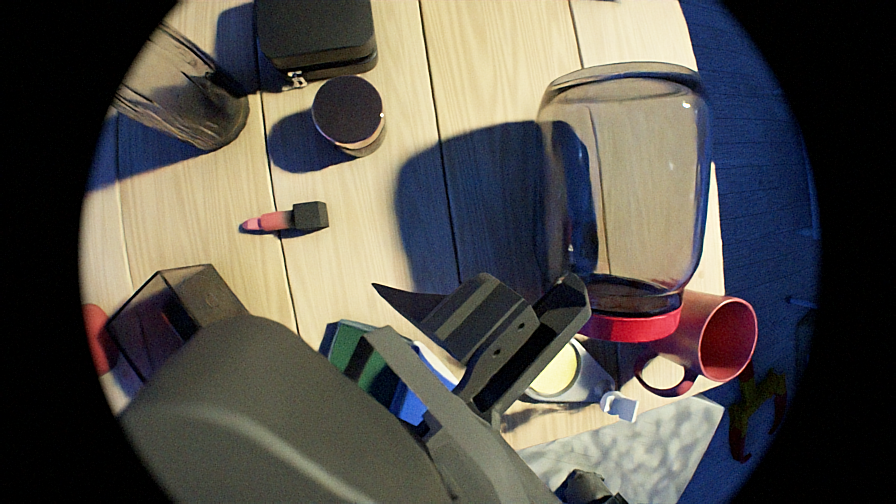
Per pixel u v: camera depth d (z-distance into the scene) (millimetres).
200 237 296
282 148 302
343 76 259
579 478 438
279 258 308
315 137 305
